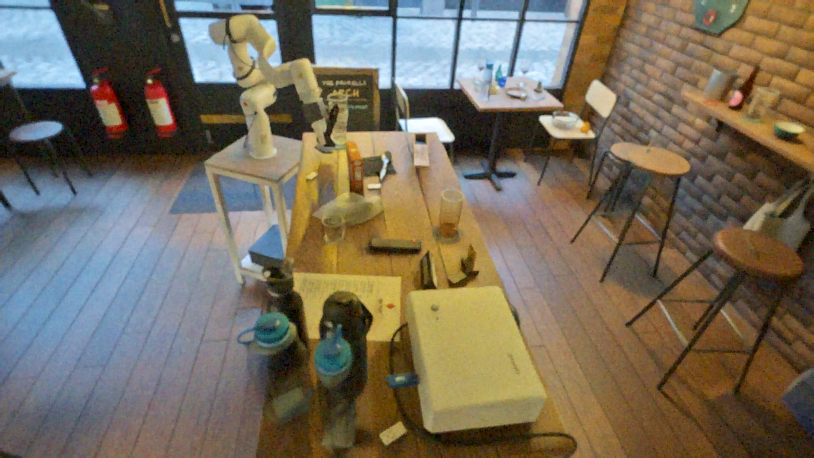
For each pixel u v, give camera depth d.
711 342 2.239
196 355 2.019
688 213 2.748
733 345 2.230
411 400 0.841
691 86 2.683
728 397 1.981
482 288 0.966
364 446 0.764
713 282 2.580
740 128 2.067
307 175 1.513
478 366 0.799
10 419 1.734
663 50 2.904
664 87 2.909
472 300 0.935
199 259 2.554
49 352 1.993
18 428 1.707
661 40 2.918
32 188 3.066
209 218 2.885
